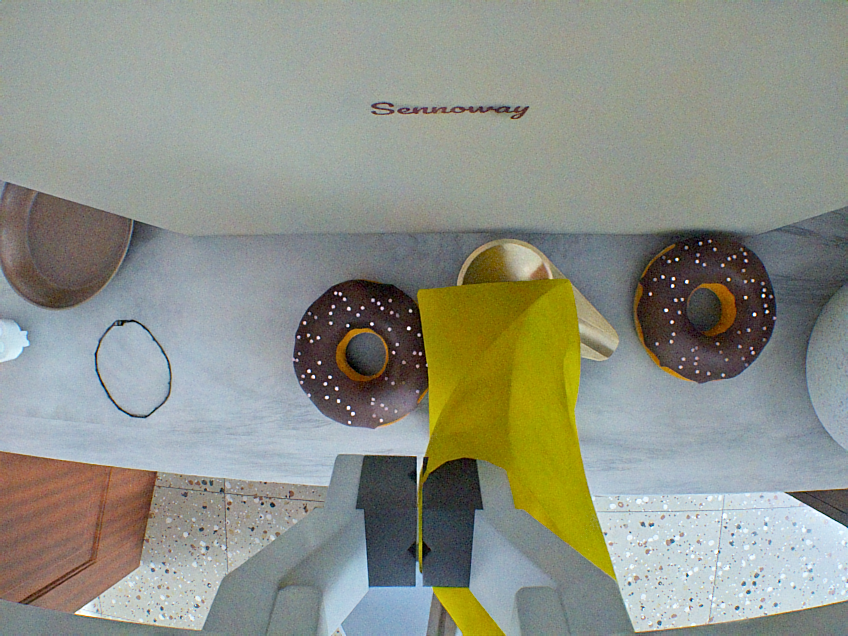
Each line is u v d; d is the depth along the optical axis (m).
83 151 0.196
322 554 0.075
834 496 0.619
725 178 0.227
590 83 0.142
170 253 0.426
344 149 0.206
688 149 0.192
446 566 0.088
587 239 0.396
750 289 0.345
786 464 0.381
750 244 0.384
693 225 0.344
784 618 0.051
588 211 0.314
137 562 1.299
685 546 1.197
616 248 0.394
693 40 0.114
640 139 0.185
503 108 0.163
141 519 1.276
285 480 0.416
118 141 0.187
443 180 0.252
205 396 0.422
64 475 0.942
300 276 0.415
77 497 0.997
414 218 0.348
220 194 0.278
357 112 0.168
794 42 0.107
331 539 0.076
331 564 0.078
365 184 0.261
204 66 0.132
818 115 0.147
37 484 0.867
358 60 0.132
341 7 0.107
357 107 0.164
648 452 0.391
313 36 0.119
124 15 0.104
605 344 0.378
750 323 0.345
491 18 0.111
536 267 0.383
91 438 0.433
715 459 0.386
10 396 0.441
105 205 0.296
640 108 0.157
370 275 0.410
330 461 0.413
